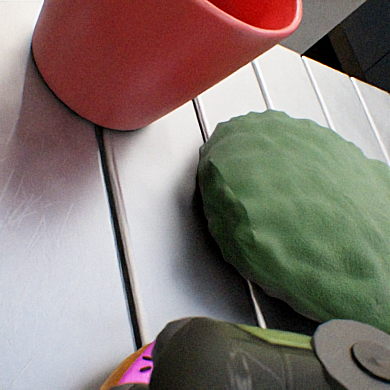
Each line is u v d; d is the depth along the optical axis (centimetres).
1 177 21.8
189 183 29.0
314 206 27.0
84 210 23.7
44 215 22.2
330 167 31.8
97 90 24.1
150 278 24.3
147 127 29.0
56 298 20.8
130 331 22.3
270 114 33.6
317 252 25.7
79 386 19.8
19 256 20.7
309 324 29.9
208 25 19.8
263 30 20.9
